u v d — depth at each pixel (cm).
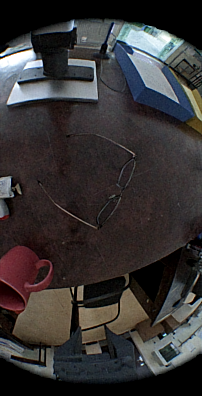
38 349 80.9
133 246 22.9
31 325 96.4
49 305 103.5
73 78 14.1
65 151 17.6
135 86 17.1
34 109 14.8
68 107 16.6
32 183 16.6
